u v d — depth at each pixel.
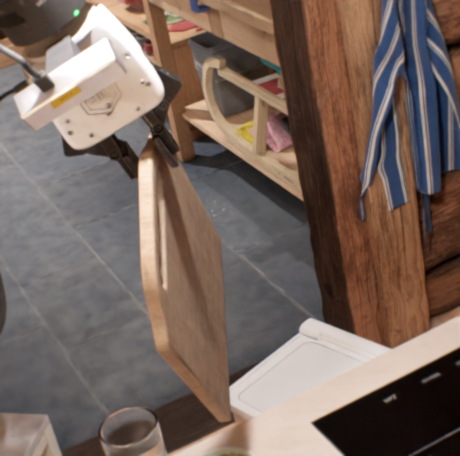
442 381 1.498
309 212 2.997
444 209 3.037
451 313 3.193
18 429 1.743
